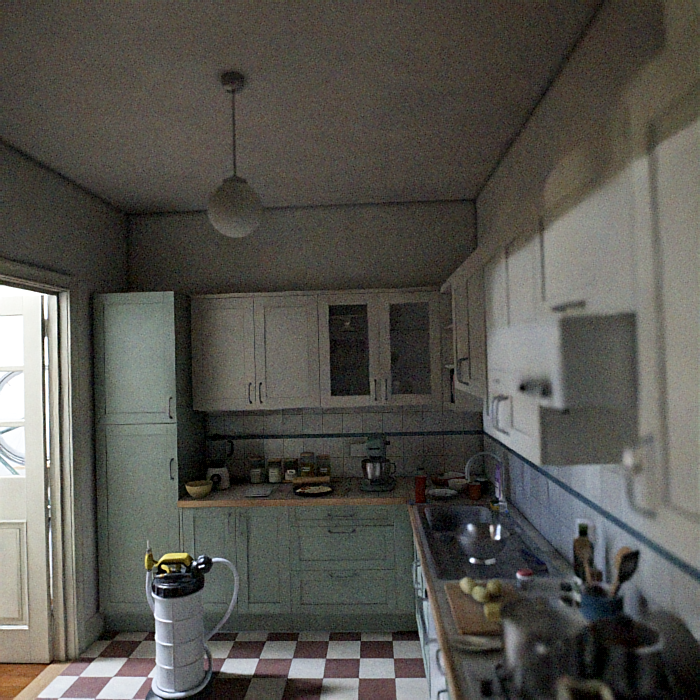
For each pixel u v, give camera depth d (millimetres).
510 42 2011
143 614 3579
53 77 2158
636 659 1294
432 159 3201
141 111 2481
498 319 2026
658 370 894
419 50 2051
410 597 3435
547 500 2524
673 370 863
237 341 3782
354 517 3470
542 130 2459
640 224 939
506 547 2484
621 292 1020
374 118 2630
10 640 3212
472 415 4008
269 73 2187
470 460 2938
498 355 1450
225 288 4122
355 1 1756
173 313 3545
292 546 3477
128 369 3559
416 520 2931
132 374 3558
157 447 3540
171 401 3533
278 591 3483
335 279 4084
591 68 1900
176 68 2126
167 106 2441
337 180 3533
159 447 3539
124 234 4117
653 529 922
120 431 3545
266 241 4115
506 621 1363
